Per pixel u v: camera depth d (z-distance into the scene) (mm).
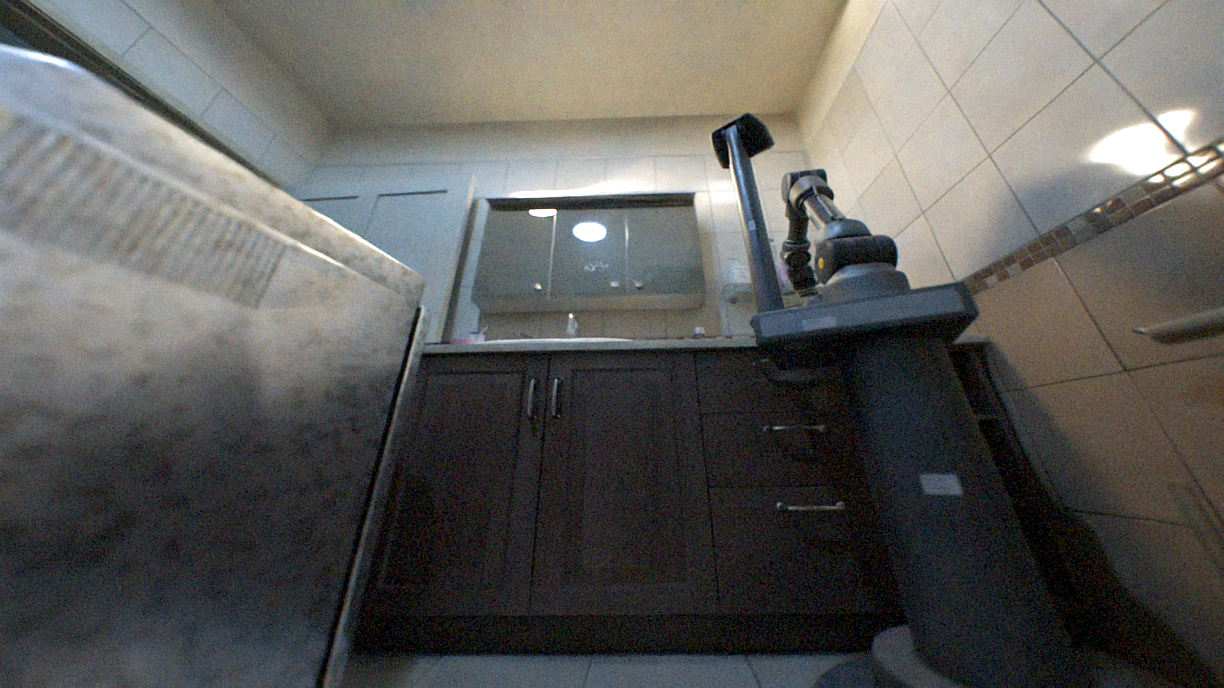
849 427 935
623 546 836
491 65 1904
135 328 393
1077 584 782
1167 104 653
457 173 2032
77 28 1210
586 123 2195
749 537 836
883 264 757
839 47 1693
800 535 835
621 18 1706
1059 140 821
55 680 325
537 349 1026
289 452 524
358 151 2143
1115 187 728
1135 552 717
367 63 1886
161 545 395
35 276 337
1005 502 538
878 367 643
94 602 349
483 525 863
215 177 487
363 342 658
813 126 1966
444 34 1761
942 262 1150
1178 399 652
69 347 351
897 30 1309
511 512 873
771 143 1009
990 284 995
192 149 467
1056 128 826
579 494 888
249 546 468
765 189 1916
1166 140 656
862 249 774
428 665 758
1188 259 634
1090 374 779
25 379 326
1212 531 545
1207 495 622
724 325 1584
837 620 814
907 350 633
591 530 852
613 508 871
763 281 793
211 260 462
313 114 2106
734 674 713
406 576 826
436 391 1010
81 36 1220
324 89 2016
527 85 2009
